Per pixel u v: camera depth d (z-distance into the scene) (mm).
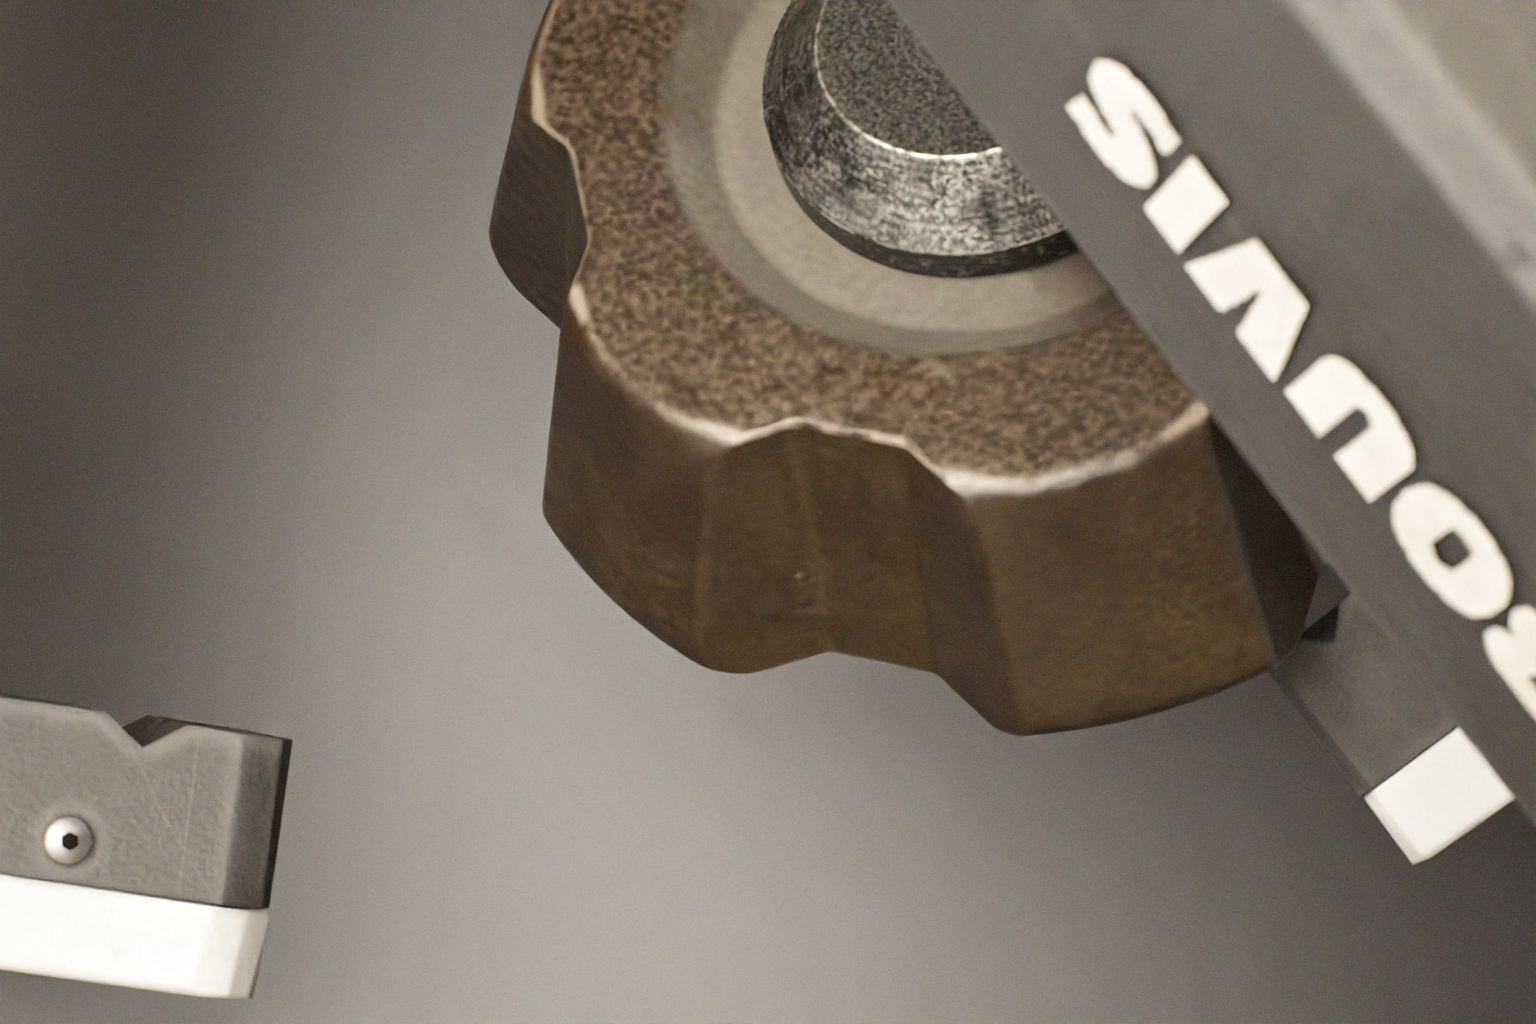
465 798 507
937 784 507
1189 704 508
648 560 253
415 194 511
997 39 152
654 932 506
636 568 254
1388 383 144
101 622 508
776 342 245
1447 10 134
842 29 249
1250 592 245
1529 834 507
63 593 508
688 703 507
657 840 506
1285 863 507
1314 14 135
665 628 255
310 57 512
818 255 250
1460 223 134
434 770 507
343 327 510
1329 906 506
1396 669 252
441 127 512
